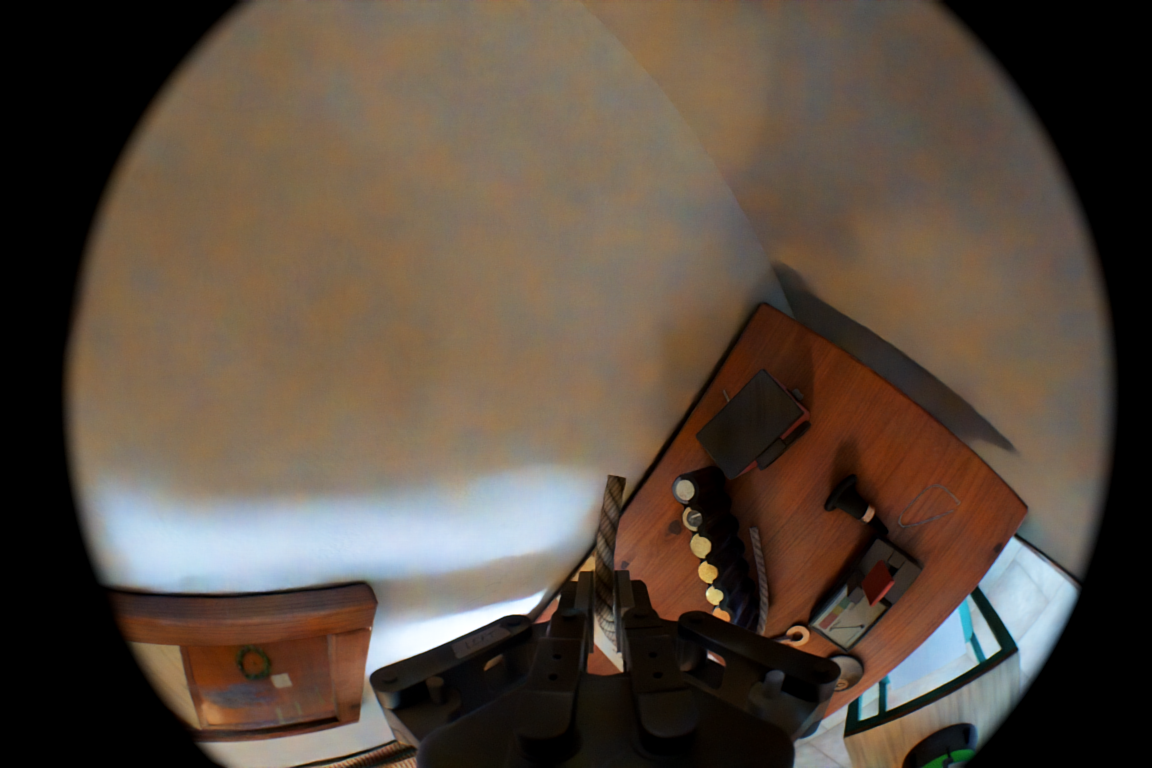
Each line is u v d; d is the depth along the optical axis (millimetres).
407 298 143
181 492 93
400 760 671
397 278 135
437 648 85
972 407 239
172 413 81
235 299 88
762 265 352
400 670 71
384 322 142
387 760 701
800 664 69
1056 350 71
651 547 412
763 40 78
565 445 297
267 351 108
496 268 165
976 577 177
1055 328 65
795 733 50
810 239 235
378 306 136
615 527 148
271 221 85
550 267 186
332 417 146
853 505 260
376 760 641
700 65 115
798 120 115
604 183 173
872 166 108
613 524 148
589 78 128
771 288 405
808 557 301
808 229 221
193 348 81
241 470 119
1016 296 84
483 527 288
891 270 180
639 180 186
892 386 269
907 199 108
